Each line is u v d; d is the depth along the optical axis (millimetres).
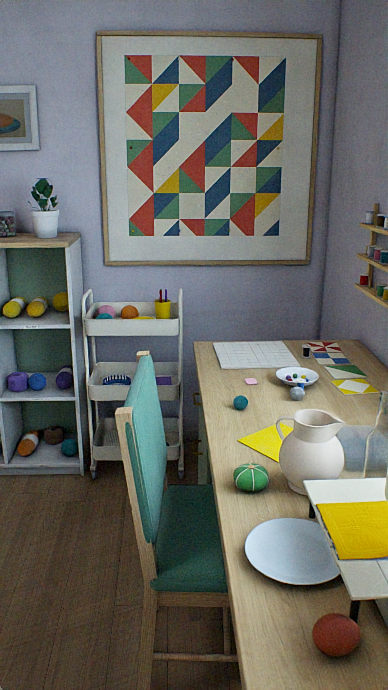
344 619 808
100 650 1716
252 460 1366
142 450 1276
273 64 2474
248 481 1212
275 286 2809
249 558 999
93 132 2546
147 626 1410
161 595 1388
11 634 1769
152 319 2373
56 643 1739
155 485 1373
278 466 1339
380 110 2006
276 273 2789
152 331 2391
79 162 2584
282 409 1647
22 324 2461
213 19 2421
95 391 2474
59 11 2383
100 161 2587
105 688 1586
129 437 1242
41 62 2444
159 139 2553
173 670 1647
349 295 2407
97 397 2483
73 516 2387
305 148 2595
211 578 1360
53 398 2566
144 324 2381
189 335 2868
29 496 2527
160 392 2478
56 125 2529
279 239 2721
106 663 1670
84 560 2120
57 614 1856
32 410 2929
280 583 962
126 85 2475
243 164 2604
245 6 2410
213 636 1772
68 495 2540
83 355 2728
